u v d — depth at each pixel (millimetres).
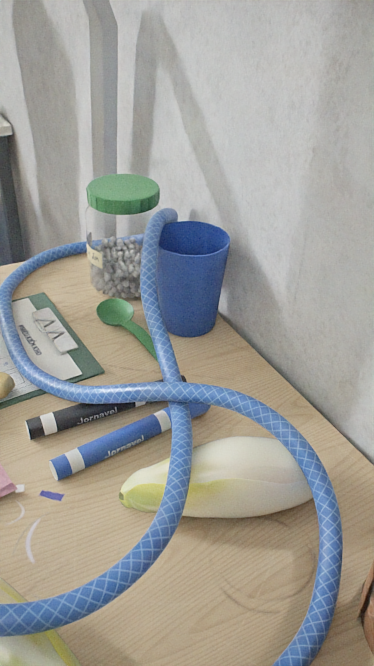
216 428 486
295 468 395
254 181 523
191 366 552
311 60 421
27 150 1227
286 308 531
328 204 445
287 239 502
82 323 603
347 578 380
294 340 533
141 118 697
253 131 505
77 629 347
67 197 1059
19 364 519
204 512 388
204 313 572
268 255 534
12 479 435
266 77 471
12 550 387
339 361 483
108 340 580
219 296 581
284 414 503
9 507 414
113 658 334
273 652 340
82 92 849
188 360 559
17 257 1465
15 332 557
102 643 341
